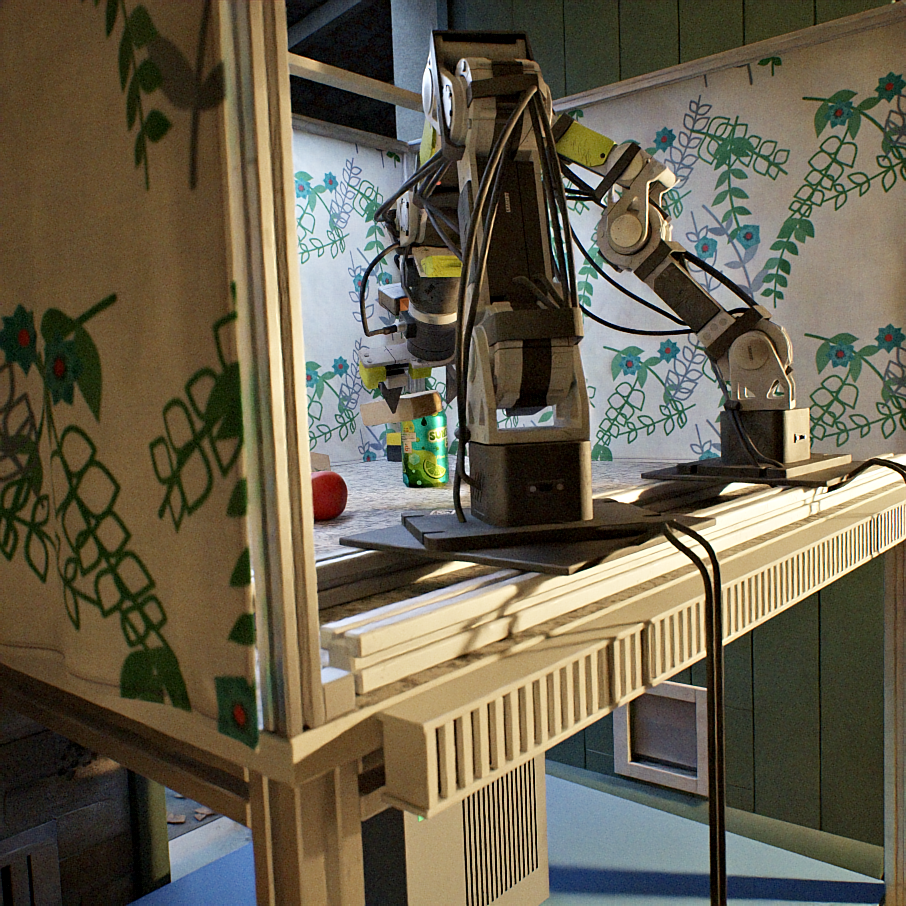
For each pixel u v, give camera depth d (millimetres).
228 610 377
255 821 419
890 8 1164
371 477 1421
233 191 371
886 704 1218
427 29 2276
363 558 621
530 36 1958
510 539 605
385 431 1751
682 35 1755
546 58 1939
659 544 616
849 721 1680
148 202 385
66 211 437
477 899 1146
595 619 558
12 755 1389
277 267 374
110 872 1515
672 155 1418
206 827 1984
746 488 1113
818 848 1717
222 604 379
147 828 1541
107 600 440
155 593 423
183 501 391
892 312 1219
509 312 629
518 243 676
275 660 388
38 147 447
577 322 634
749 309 978
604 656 514
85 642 452
